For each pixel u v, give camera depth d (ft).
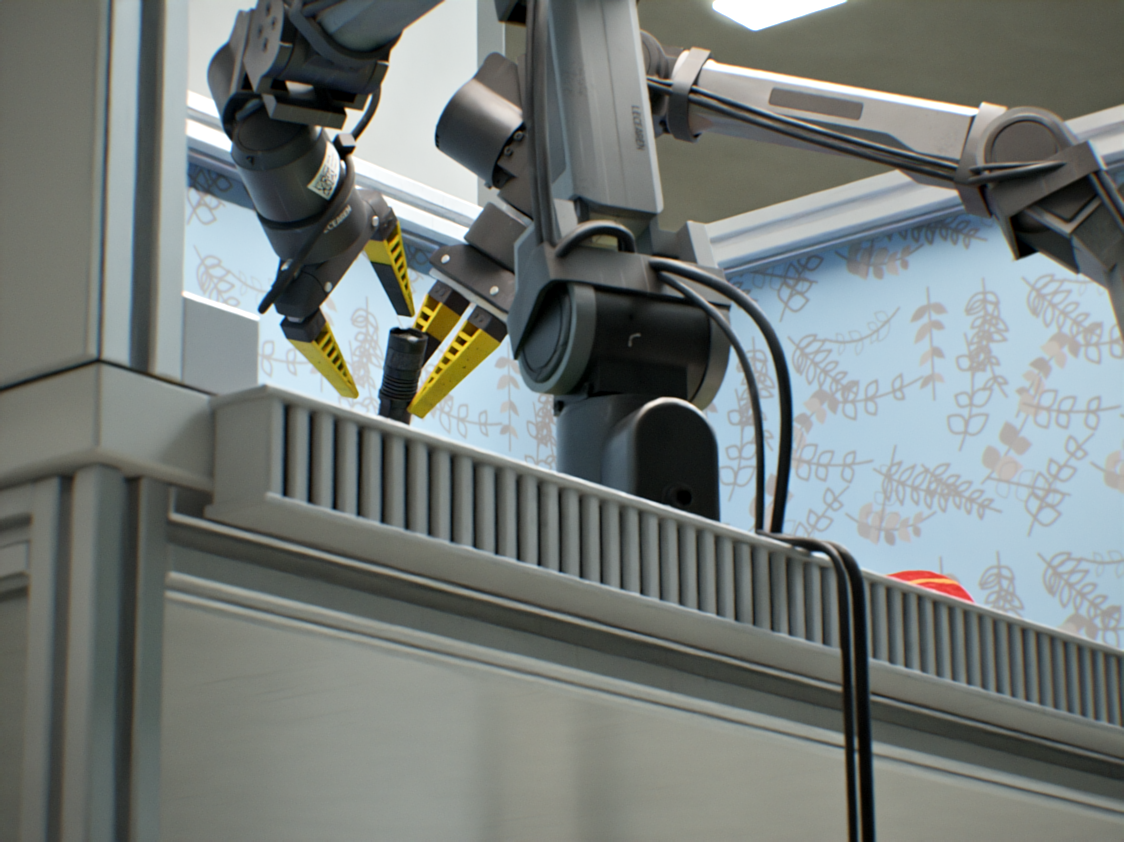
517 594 3.953
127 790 3.460
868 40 27.375
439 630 3.904
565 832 6.084
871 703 4.673
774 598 4.266
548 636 4.076
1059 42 27.467
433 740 5.144
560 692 4.222
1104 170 6.295
